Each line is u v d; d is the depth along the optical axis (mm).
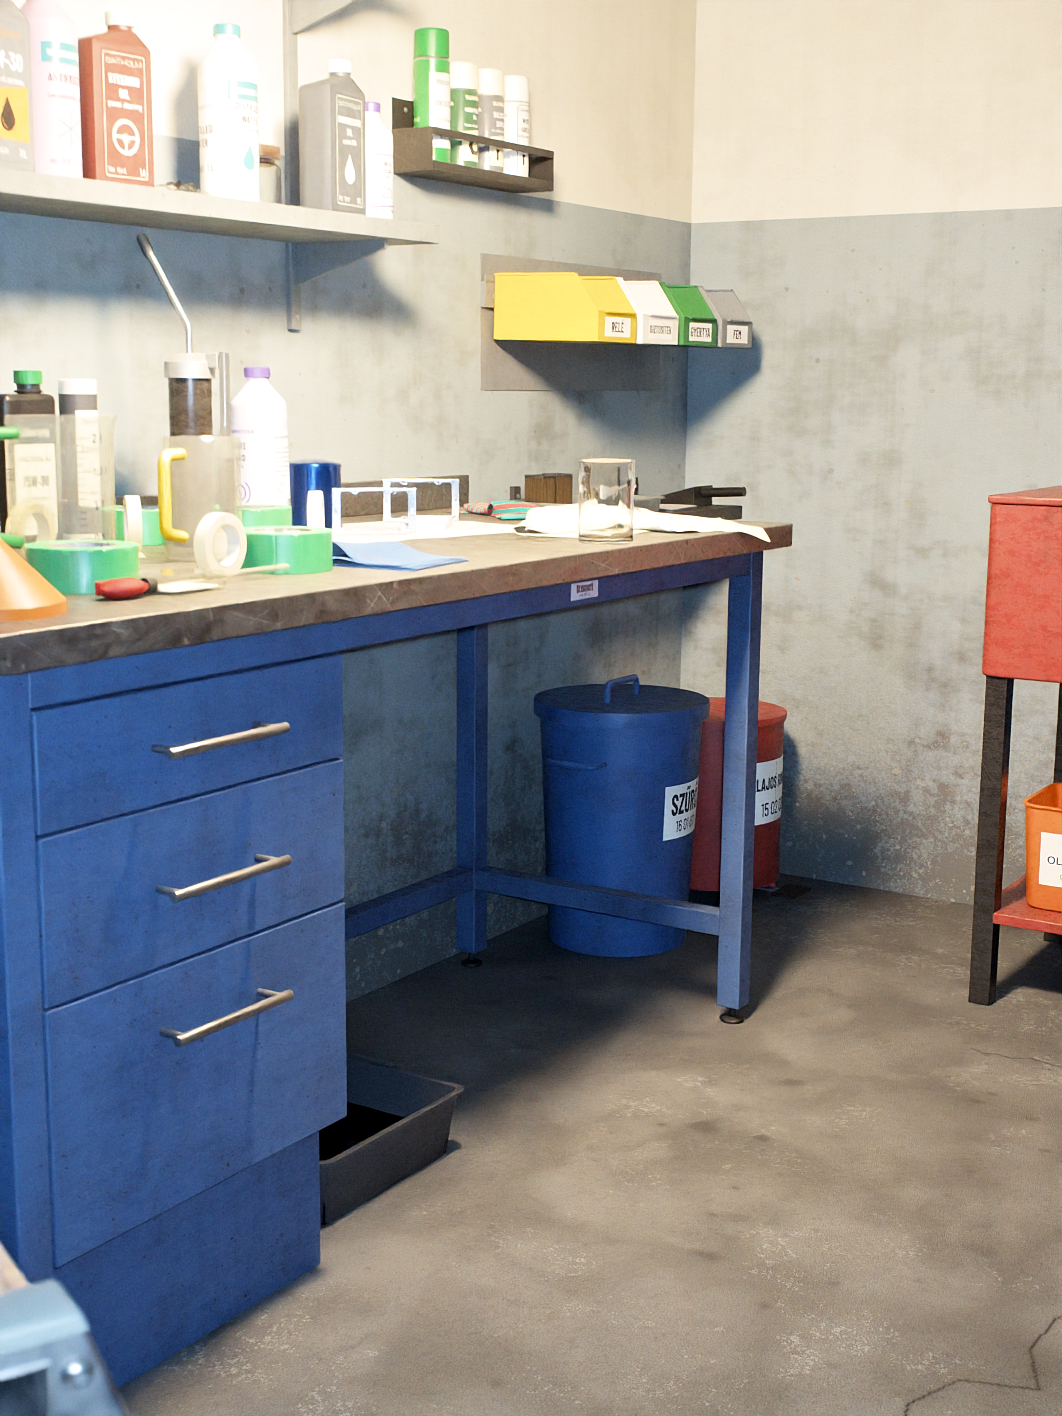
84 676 1839
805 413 4081
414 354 3333
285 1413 2024
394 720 3400
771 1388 2083
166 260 2780
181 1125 2035
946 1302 2283
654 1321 2230
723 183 4107
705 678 4318
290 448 3069
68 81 2353
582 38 3697
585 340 3414
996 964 3390
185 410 2545
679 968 3580
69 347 2635
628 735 3540
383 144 2924
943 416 3909
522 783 3804
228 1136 2106
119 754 1893
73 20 2578
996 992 3454
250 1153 2143
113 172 2470
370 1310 2251
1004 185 3766
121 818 1907
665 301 3659
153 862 1953
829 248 3993
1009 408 3829
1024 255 3765
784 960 3635
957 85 3789
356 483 3201
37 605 1802
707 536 2872
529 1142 2753
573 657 3925
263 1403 2044
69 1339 717
